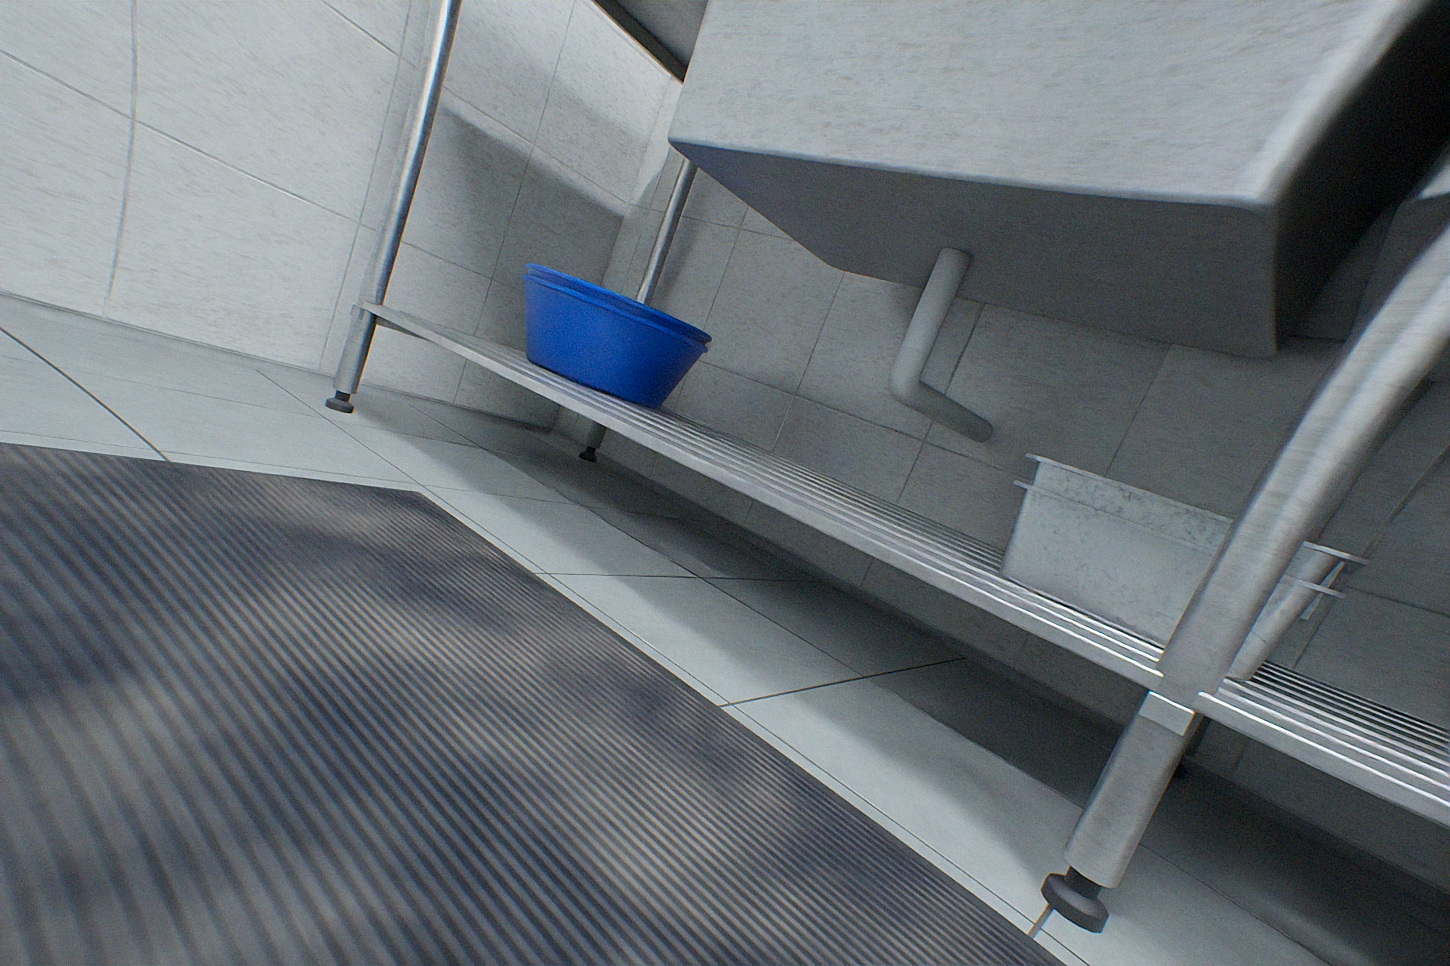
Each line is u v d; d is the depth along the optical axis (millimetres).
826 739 732
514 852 414
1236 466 1109
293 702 472
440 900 365
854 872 519
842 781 659
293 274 1411
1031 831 708
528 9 1546
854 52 835
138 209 1246
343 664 533
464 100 1517
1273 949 690
